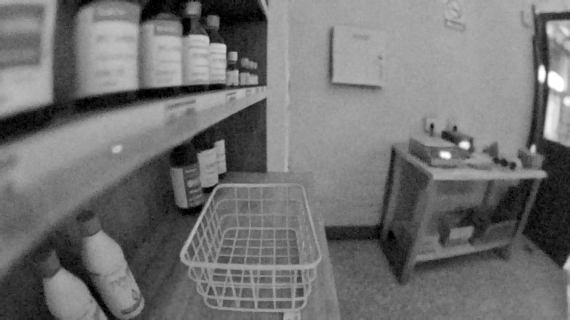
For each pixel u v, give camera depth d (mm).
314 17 1352
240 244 483
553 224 1190
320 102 1527
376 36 1312
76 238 272
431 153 1162
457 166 1171
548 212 1278
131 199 448
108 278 232
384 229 1749
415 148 1317
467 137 1274
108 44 114
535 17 1123
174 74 207
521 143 1561
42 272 134
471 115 1512
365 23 1352
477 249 1291
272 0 840
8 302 101
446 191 1716
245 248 471
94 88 117
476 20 1266
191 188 559
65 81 242
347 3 1312
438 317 1025
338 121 1564
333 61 1379
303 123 1573
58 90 230
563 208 1092
